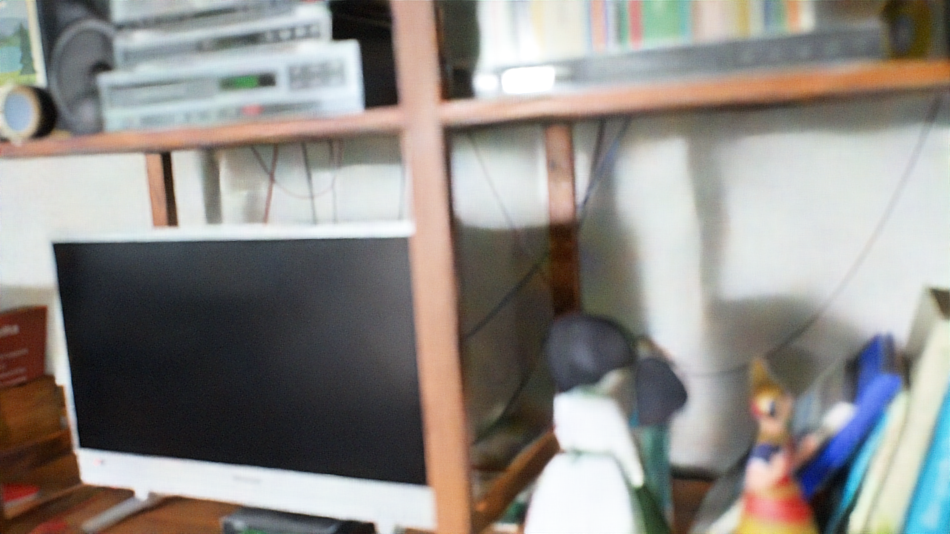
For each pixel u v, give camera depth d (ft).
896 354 3.624
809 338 4.626
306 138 4.404
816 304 4.585
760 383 3.269
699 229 4.772
